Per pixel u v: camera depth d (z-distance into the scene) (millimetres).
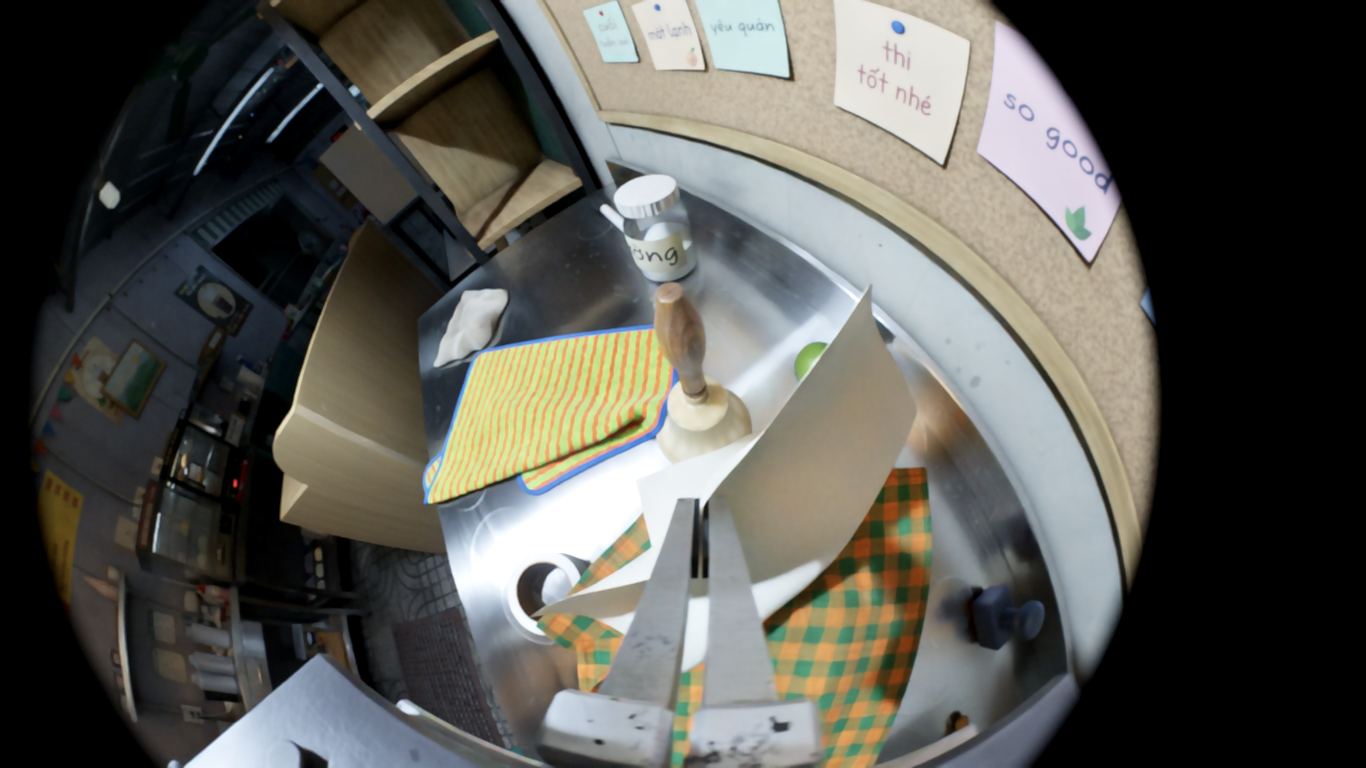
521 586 247
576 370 343
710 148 256
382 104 305
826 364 78
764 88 134
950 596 114
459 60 317
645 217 277
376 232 1263
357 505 765
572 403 316
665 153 334
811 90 105
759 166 218
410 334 1133
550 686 211
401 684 1023
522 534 287
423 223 3727
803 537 135
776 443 121
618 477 276
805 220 217
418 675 1023
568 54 266
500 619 255
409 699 969
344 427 595
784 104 133
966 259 83
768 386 256
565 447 291
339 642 992
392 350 955
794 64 97
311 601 1230
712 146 251
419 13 277
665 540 80
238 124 1021
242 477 941
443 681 971
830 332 249
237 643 484
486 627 256
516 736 193
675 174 354
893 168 98
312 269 3999
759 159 211
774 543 140
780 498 137
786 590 136
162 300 787
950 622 104
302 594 1283
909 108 58
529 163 733
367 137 959
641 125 299
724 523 83
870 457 127
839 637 139
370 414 705
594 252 428
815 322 260
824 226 200
